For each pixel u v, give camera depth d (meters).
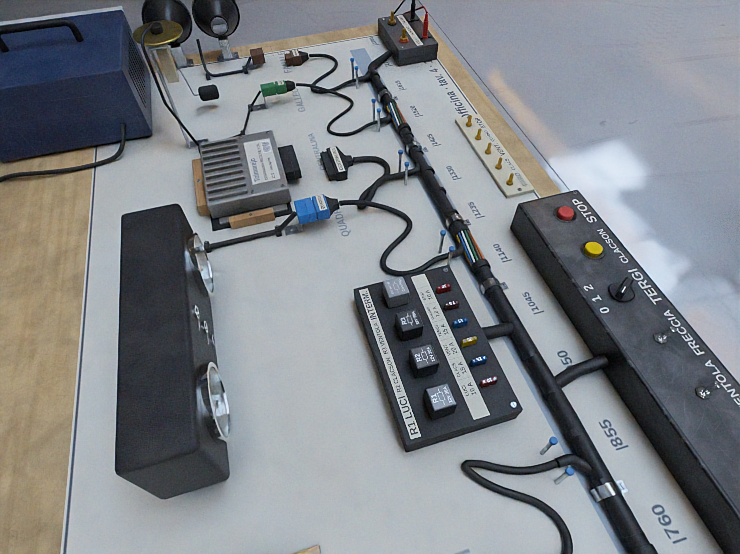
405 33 0.997
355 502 0.505
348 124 0.900
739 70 2.507
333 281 0.680
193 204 0.779
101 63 0.787
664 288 1.698
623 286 0.578
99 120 0.830
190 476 0.448
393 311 0.613
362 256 0.707
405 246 0.717
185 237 0.566
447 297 0.624
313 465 0.529
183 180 0.815
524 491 0.509
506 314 0.620
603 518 0.492
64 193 0.801
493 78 2.523
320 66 1.024
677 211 1.920
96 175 0.826
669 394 0.513
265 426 0.556
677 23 2.815
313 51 1.062
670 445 0.505
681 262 1.766
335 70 1.013
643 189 1.999
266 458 0.534
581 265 0.619
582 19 2.875
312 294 0.667
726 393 0.513
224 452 0.490
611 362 0.567
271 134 0.826
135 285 0.509
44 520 0.503
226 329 0.636
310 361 0.605
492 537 0.484
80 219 0.764
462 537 0.484
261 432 0.552
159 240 0.547
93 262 0.710
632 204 1.949
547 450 0.516
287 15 2.990
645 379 0.524
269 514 0.500
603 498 0.489
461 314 0.608
